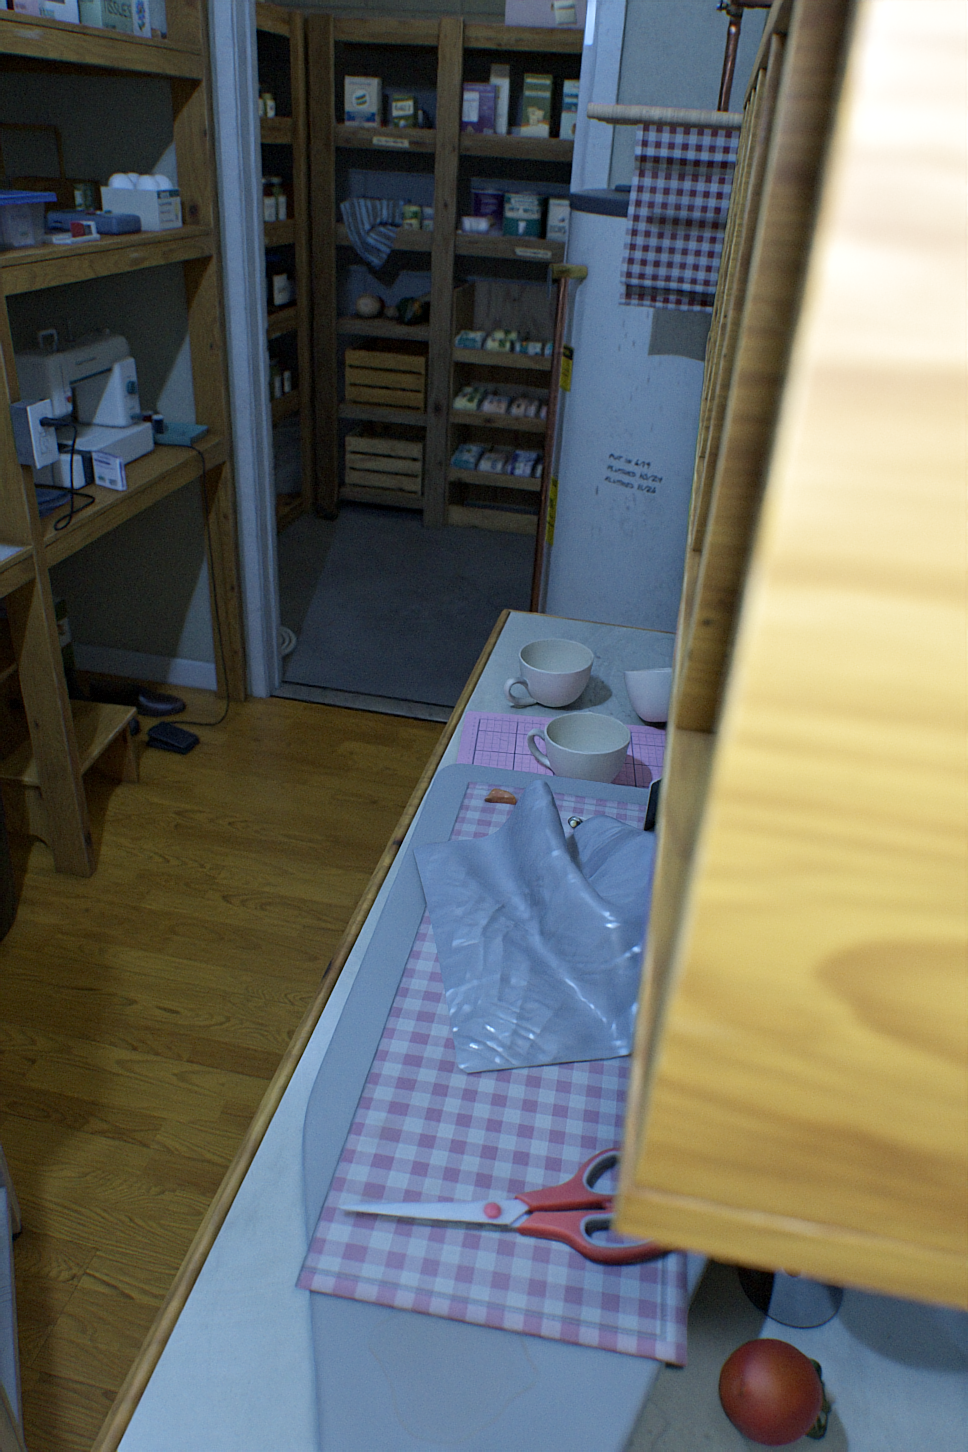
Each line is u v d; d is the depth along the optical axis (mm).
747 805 183
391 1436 527
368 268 4638
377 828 2655
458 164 3958
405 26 3776
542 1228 624
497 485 4573
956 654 162
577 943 818
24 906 2312
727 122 1369
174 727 2952
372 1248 616
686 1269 617
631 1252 613
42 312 2763
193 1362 633
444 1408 541
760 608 165
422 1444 525
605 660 1539
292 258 4684
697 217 1658
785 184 330
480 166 4342
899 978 195
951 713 167
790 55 313
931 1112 210
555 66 4107
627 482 2078
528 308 4554
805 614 164
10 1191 1578
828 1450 609
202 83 2354
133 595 3144
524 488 4555
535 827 899
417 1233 626
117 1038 1998
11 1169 1733
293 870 2485
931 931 188
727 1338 666
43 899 2337
